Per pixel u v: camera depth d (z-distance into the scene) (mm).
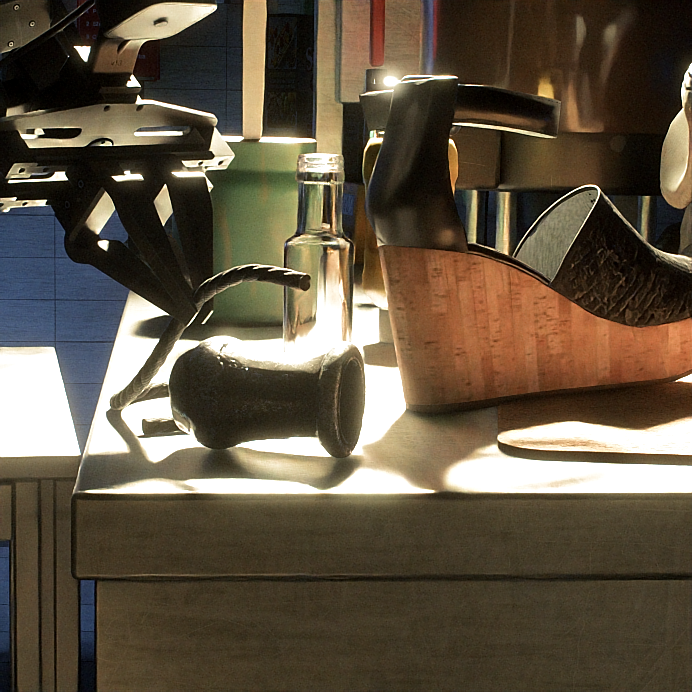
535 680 810
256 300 1354
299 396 844
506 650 807
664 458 863
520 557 797
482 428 949
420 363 982
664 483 817
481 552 795
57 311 4251
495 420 974
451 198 965
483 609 804
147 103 922
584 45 1428
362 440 909
